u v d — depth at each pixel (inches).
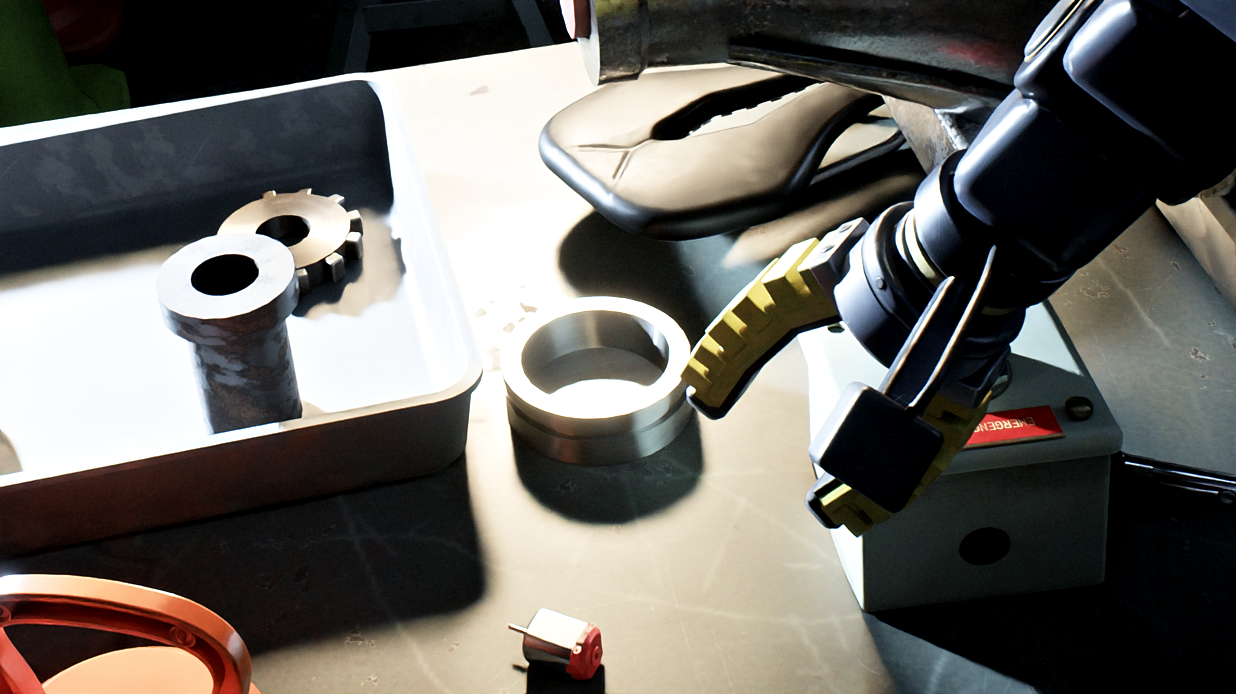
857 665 29.40
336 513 33.64
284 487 33.61
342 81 41.79
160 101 86.44
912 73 30.29
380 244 39.83
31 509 33.05
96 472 32.54
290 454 33.16
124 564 33.31
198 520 33.97
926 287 22.66
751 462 33.31
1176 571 30.07
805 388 34.67
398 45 87.70
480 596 31.59
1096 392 29.27
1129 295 35.57
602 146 38.51
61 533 33.50
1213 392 33.20
